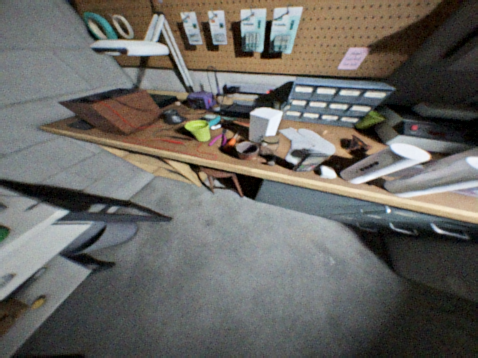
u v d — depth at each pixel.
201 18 0.489
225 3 0.439
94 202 0.853
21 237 0.328
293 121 0.649
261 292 0.720
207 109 0.741
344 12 0.392
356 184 0.354
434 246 0.671
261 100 0.739
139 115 0.547
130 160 1.019
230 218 1.028
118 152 0.919
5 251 0.312
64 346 0.586
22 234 0.330
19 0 0.470
